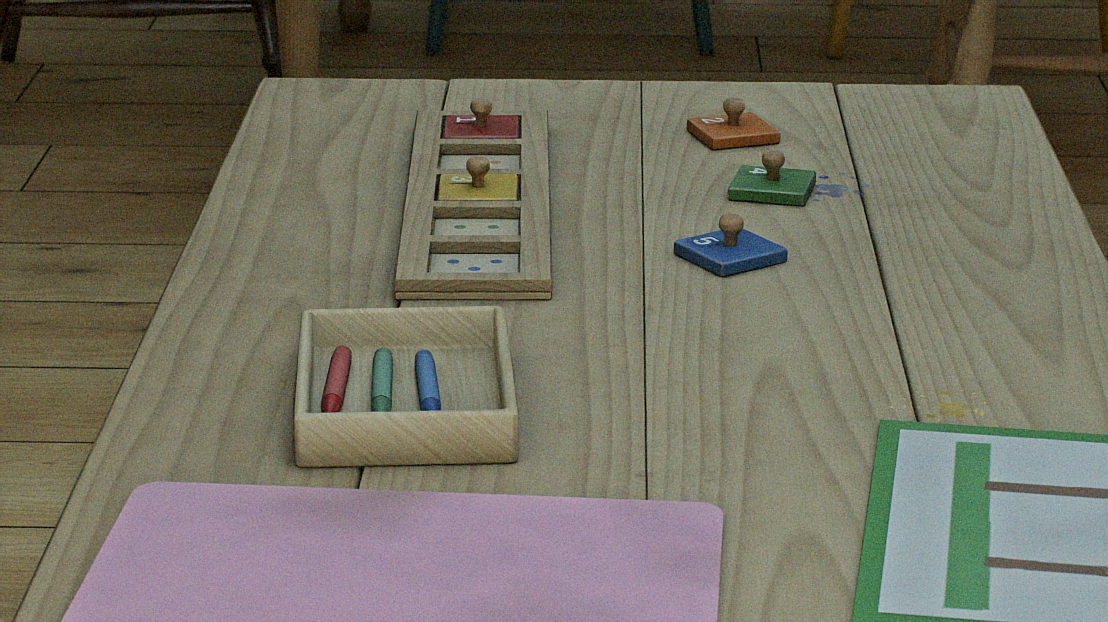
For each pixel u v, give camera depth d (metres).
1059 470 1.336
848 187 1.760
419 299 1.564
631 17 4.121
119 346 2.851
